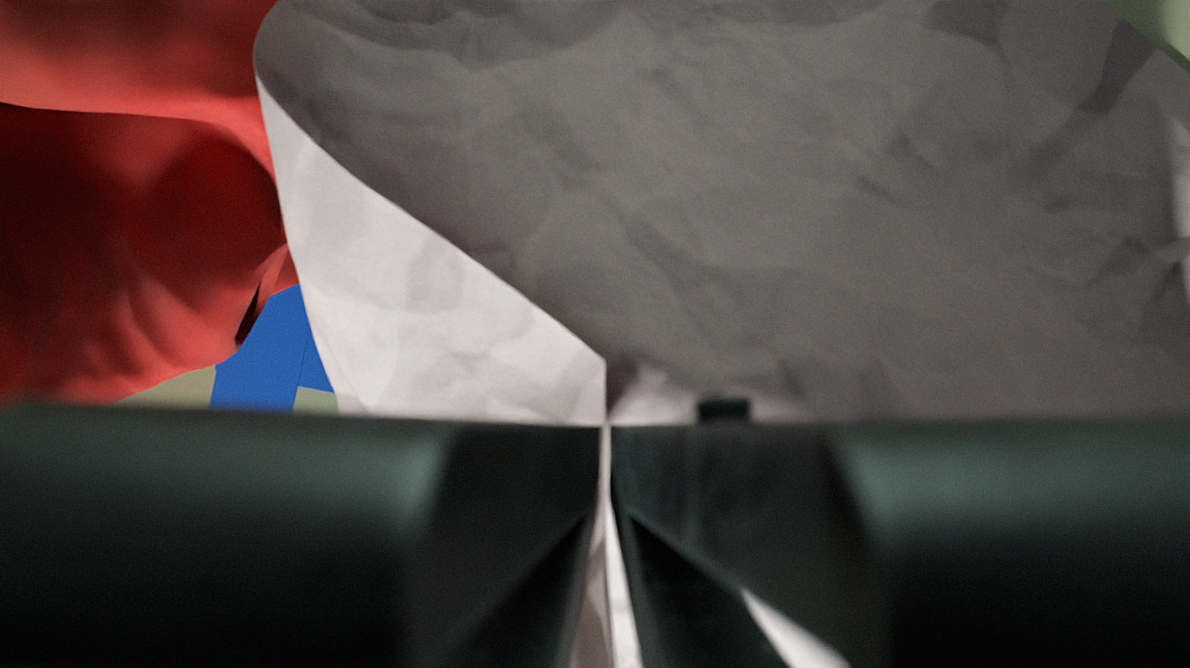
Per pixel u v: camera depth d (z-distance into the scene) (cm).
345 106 16.4
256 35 15.8
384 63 16.8
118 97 15.9
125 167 18.2
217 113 15.6
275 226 16.8
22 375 17.2
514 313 12.5
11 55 16.1
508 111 16.1
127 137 18.2
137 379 16.8
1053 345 16.5
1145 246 17.8
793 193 15.8
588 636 11.3
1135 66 18.2
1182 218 18.0
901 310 15.3
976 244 16.7
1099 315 17.2
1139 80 18.2
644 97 16.2
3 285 18.5
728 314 14.1
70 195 18.2
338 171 12.8
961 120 17.6
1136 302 17.5
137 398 18.8
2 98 16.9
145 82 15.6
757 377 13.7
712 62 16.8
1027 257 17.1
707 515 5.2
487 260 14.9
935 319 15.5
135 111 16.1
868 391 14.2
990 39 18.1
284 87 15.1
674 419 13.5
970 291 16.2
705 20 17.3
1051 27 18.2
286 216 14.0
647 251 14.4
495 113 16.1
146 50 15.7
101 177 18.2
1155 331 17.5
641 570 7.9
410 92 16.7
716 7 17.4
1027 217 17.4
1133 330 17.4
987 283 16.4
